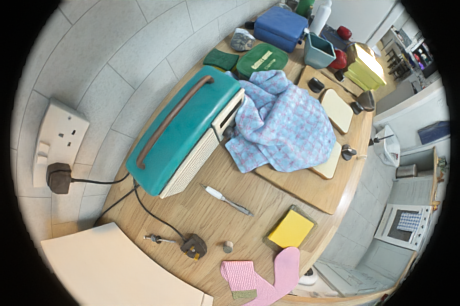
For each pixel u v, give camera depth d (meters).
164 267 0.249
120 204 0.284
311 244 0.258
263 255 0.259
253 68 0.290
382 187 1.087
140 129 0.319
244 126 0.254
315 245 0.257
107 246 0.172
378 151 1.107
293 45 0.333
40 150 0.055
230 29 0.372
